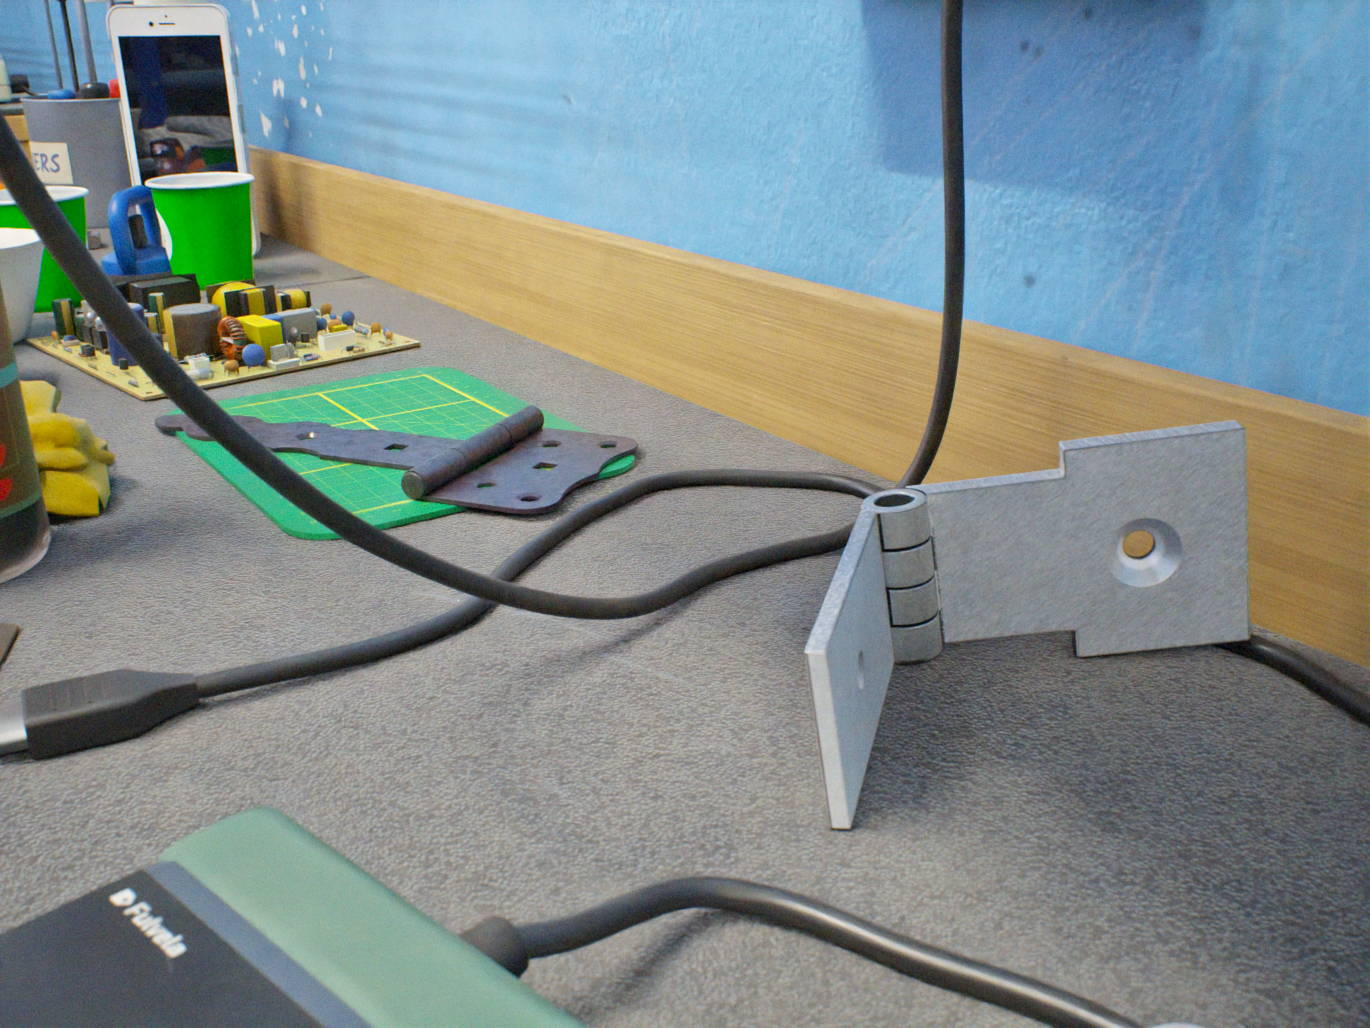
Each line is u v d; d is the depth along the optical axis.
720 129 0.575
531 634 0.370
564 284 0.664
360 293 0.803
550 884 0.266
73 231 0.248
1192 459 0.331
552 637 0.368
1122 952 0.245
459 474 0.479
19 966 0.194
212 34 0.861
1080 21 0.414
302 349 0.664
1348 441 0.344
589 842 0.279
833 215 0.528
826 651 0.267
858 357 0.494
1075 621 0.348
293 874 0.212
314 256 0.921
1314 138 0.361
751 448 0.519
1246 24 0.370
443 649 0.362
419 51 0.802
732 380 0.563
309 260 0.907
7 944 0.198
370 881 0.211
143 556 0.426
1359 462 0.342
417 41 0.801
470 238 0.740
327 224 0.919
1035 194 0.443
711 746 0.314
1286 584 0.368
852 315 0.491
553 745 0.315
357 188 0.860
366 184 0.846
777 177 0.551
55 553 0.430
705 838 0.280
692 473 0.477
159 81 0.875
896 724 0.322
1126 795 0.292
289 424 0.540
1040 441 0.430
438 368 0.627
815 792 0.295
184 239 0.803
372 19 0.847
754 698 0.335
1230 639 0.347
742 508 0.459
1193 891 0.261
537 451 0.503
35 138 1.033
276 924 0.201
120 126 1.029
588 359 0.660
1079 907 0.257
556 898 0.262
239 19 1.055
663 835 0.281
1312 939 0.247
